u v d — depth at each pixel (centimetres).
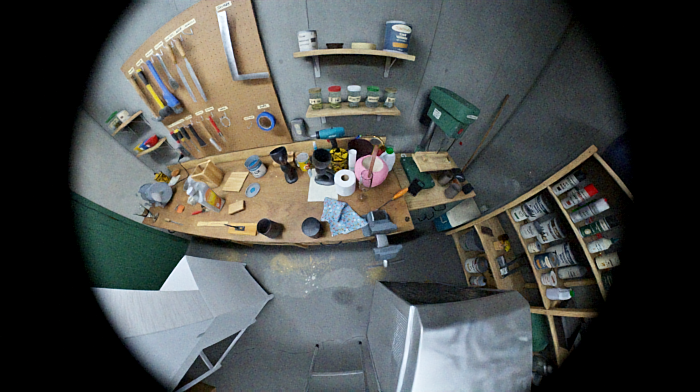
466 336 21.3
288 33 34.8
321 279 107.7
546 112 40.6
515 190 77.1
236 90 46.6
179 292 25.5
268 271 106.7
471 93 61.3
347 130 83.2
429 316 31.2
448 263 112.9
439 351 20.1
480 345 17.2
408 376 17.1
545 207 42.5
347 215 62.0
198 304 29.6
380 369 30.5
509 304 24.6
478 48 37.8
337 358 59.1
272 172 78.3
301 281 104.8
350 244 131.6
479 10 22.5
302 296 95.5
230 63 33.9
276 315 80.0
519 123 66.3
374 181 62.8
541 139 49.3
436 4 25.9
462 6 23.6
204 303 33.1
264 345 58.1
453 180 82.3
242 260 108.9
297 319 80.6
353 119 76.8
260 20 27.4
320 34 37.7
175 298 21.4
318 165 57.8
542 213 44.9
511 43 29.0
